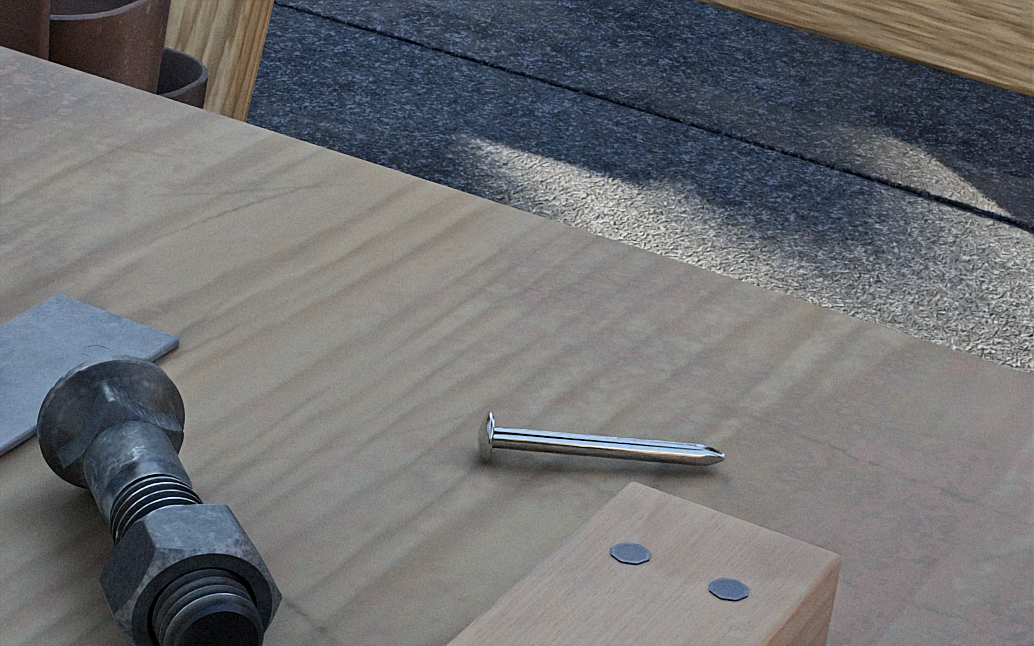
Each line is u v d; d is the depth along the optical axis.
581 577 0.373
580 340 0.520
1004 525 0.470
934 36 0.919
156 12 0.876
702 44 1.314
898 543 0.461
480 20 1.306
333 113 1.185
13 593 0.419
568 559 0.377
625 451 0.473
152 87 0.894
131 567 0.396
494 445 0.470
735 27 1.342
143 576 0.392
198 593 0.390
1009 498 0.479
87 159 0.575
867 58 1.321
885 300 1.065
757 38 1.331
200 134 0.593
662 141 1.193
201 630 0.388
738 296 0.545
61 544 0.433
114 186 0.563
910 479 0.482
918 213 1.149
